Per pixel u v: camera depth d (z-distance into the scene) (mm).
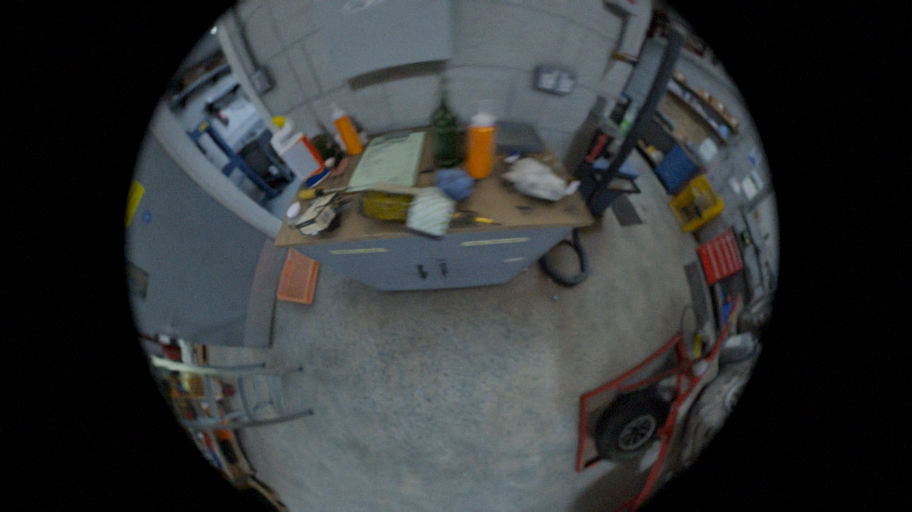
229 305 642
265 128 1172
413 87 430
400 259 579
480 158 364
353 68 275
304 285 1211
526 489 421
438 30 221
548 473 482
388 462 607
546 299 1130
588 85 366
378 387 896
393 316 1119
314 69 284
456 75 403
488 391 882
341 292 1195
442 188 379
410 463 617
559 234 471
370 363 970
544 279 1196
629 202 1518
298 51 201
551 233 461
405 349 1020
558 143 641
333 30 159
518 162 416
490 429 752
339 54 227
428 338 1052
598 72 305
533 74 381
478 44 306
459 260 626
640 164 1961
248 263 893
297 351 964
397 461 619
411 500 398
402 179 431
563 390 828
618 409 544
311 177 428
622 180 924
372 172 454
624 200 1529
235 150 1077
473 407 836
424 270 721
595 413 674
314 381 870
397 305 1153
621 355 863
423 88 438
